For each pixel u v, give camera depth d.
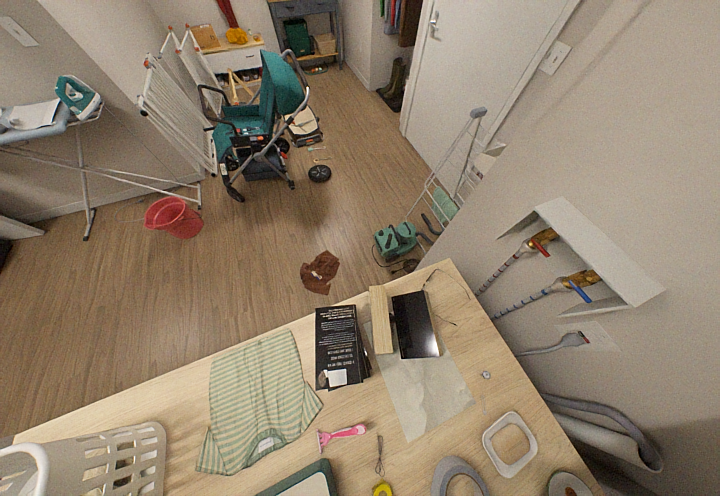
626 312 0.416
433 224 1.893
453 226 0.852
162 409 0.522
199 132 2.387
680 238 0.323
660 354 0.389
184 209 1.626
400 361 0.579
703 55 0.259
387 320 0.532
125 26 1.691
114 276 1.620
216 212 1.926
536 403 0.538
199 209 1.933
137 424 0.478
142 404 0.526
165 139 1.714
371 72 2.797
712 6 0.245
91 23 1.330
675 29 0.271
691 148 0.288
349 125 2.593
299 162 2.262
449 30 1.478
